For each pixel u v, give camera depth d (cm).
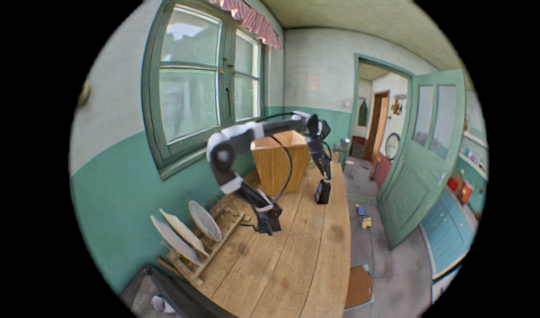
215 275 24.8
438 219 40.7
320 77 105.9
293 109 134.2
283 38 92.5
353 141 310.2
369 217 122.8
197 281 19.9
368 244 89.3
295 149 51.0
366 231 105.7
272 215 38.6
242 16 29.1
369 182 196.0
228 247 36.4
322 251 35.6
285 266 31.2
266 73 90.2
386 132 169.0
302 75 111.6
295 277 27.2
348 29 60.6
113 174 10.7
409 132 80.9
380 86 171.7
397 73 68.2
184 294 16.3
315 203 59.7
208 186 54.2
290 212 54.8
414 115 67.7
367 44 62.7
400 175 96.6
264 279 26.5
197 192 47.5
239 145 22.8
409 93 70.5
